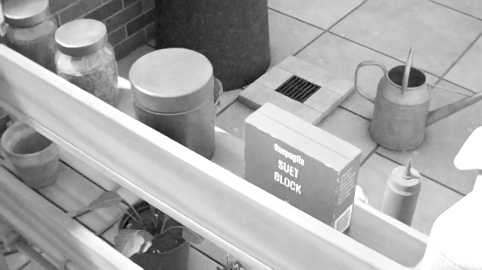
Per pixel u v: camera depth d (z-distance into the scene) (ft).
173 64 2.583
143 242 3.213
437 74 9.679
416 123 8.192
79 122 2.674
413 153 8.401
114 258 2.951
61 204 4.046
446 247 2.010
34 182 4.082
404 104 7.985
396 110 8.069
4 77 2.917
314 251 2.134
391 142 8.385
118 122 2.479
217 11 8.601
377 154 8.415
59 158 4.359
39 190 4.133
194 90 2.466
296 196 2.366
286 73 9.432
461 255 1.975
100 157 2.715
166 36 9.090
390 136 8.337
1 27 3.353
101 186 4.171
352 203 2.375
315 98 9.011
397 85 7.971
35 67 2.737
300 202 2.369
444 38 10.410
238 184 2.235
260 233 2.272
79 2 8.826
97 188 4.151
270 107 2.391
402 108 8.018
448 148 8.472
